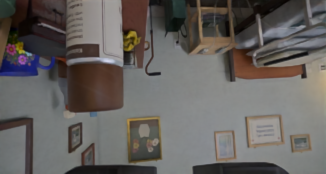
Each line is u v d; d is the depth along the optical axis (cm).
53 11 34.1
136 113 176.6
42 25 29.7
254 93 196.9
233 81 183.4
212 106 188.5
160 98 181.5
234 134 186.6
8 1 20.0
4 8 21.0
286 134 197.3
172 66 186.8
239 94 194.3
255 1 191.9
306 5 99.2
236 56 187.8
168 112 181.2
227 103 191.2
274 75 191.9
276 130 195.3
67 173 7.9
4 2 19.8
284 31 135.4
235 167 7.2
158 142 176.0
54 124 84.9
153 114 178.9
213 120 187.1
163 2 183.7
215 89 190.9
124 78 178.5
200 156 181.2
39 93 73.3
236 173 7.2
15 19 38.9
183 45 191.0
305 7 99.8
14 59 41.1
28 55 43.2
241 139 189.3
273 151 193.0
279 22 124.1
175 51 189.0
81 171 7.8
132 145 172.2
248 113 193.4
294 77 206.2
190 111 184.6
